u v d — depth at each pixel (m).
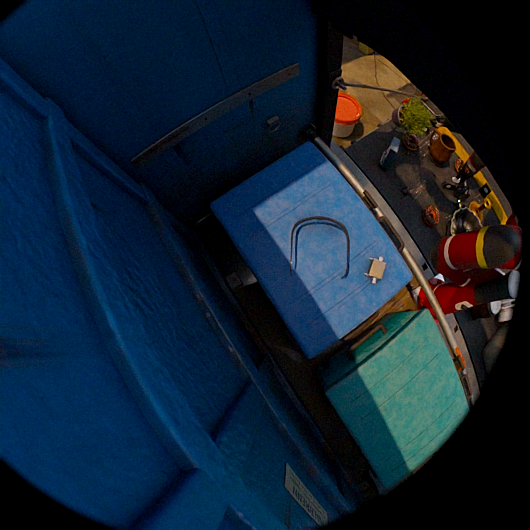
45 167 0.310
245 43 0.528
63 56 0.350
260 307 1.167
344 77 2.186
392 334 0.722
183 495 0.138
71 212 0.286
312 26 0.538
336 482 0.592
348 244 0.727
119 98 0.509
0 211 0.186
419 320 0.654
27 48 0.288
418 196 1.094
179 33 0.435
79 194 0.326
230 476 0.203
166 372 0.262
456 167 1.034
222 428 0.290
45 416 0.118
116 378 0.214
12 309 0.150
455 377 0.549
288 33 0.541
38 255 0.214
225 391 0.423
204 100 0.641
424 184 1.095
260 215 0.863
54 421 0.121
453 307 0.723
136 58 0.444
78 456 0.115
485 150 0.290
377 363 0.659
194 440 0.210
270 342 1.117
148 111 0.584
